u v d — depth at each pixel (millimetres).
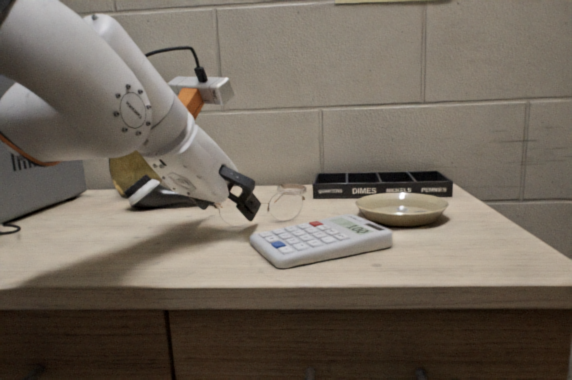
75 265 484
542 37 821
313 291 408
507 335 419
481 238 520
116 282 432
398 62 850
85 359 461
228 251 511
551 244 903
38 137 361
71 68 306
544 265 431
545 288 391
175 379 469
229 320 438
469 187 891
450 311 418
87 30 323
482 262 445
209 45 871
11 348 465
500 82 844
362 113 876
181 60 881
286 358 442
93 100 323
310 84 872
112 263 486
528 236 521
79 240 578
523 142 864
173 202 738
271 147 905
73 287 427
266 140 902
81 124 323
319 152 899
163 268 464
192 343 447
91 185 953
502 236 525
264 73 874
